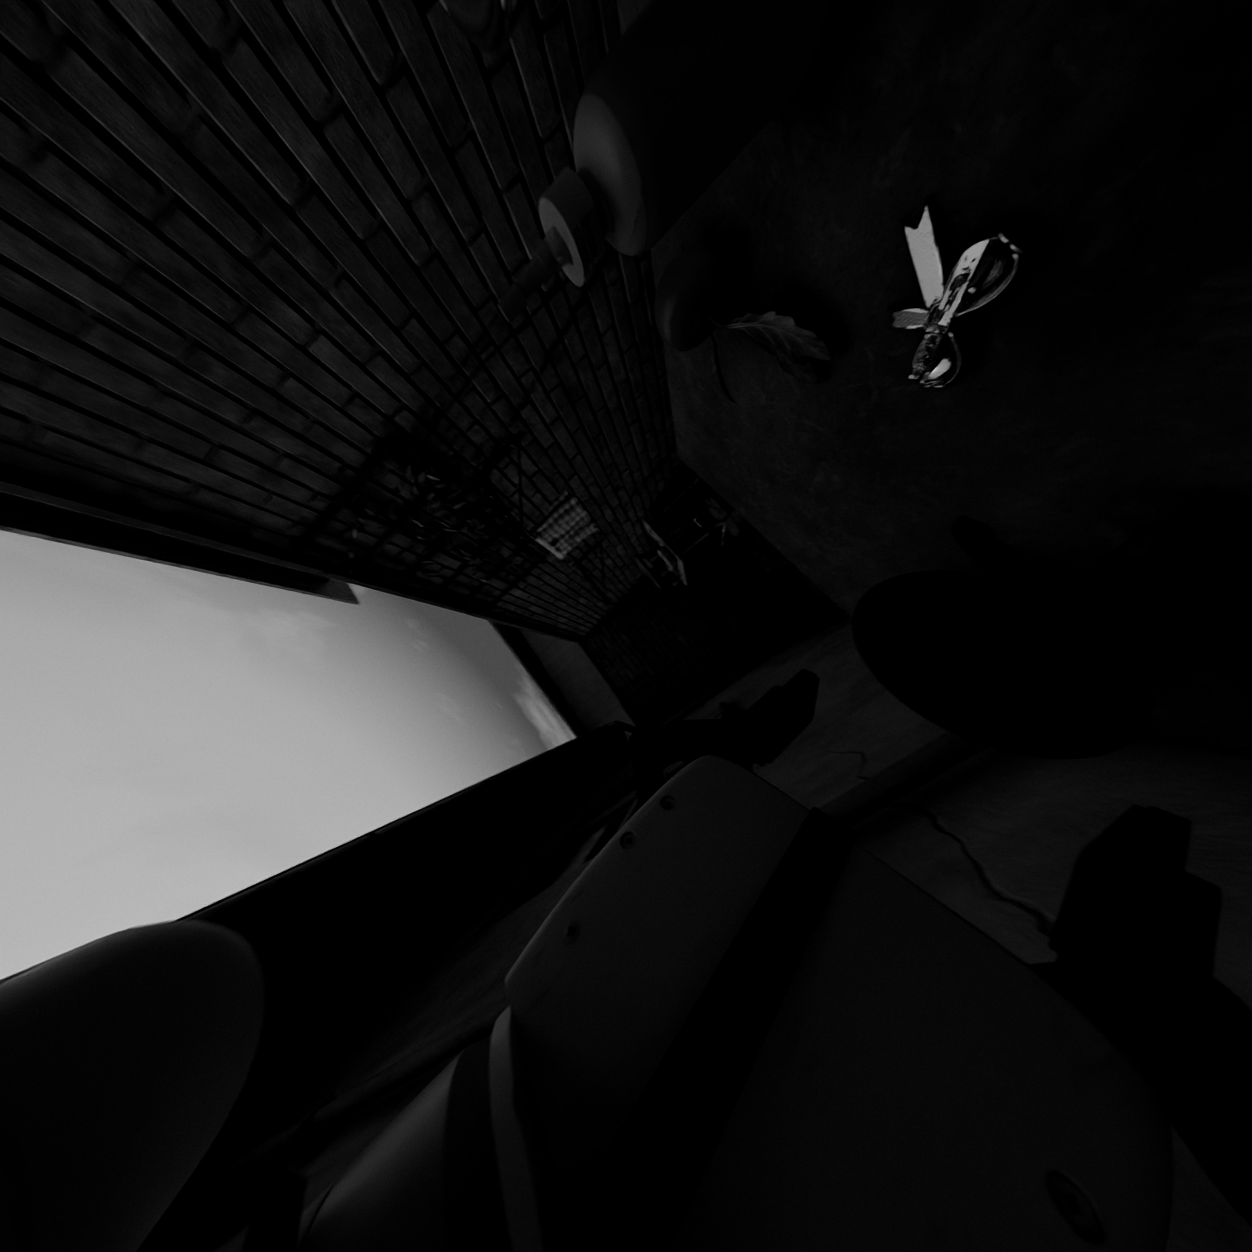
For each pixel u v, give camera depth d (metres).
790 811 0.102
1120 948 0.074
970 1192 0.051
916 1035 0.063
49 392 0.709
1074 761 0.220
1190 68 0.077
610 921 0.088
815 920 0.077
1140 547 0.141
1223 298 0.092
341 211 0.741
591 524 1.764
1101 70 0.085
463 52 0.677
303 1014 0.815
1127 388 0.115
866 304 0.162
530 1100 0.067
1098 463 0.134
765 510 0.386
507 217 0.902
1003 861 0.194
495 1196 0.065
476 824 1.534
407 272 0.872
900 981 0.069
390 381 1.029
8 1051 0.066
